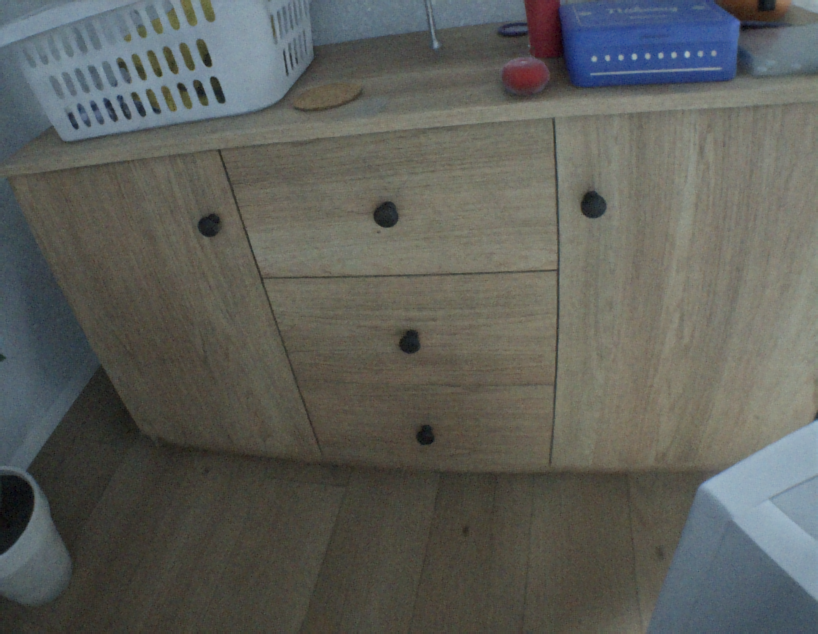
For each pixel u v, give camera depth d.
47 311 1.587
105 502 1.292
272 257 0.948
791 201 0.635
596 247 0.767
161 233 0.993
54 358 1.596
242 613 0.985
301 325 1.009
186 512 1.228
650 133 0.661
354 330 0.979
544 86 0.703
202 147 0.861
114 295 1.119
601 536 0.929
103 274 1.096
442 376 0.977
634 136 0.671
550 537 0.963
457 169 0.773
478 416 1.005
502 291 0.852
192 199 0.934
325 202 0.863
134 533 1.199
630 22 0.640
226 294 1.023
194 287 1.038
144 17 0.826
